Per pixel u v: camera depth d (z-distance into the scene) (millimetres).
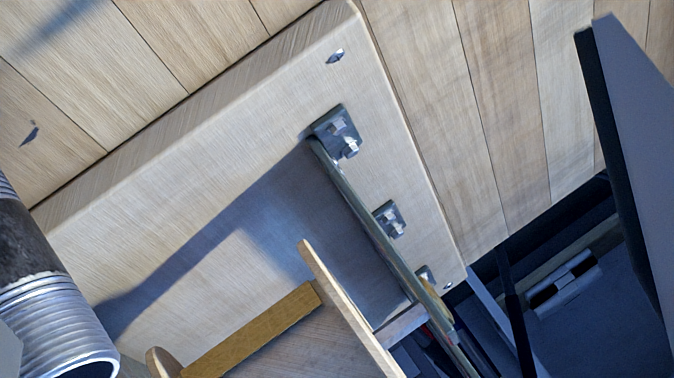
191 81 764
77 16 645
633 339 6595
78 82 694
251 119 797
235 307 1059
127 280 886
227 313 1059
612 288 6654
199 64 753
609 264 6678
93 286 861
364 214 851
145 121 771
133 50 700
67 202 771
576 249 6155
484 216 1353
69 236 782
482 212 1336
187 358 1092
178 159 783
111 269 856
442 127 1069
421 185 1083
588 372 6592
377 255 1168
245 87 771
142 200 800
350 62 813
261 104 789
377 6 825
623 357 6585
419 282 839
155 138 771
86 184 771
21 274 622
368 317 1319
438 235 1229
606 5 1061
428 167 1128
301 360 813
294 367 813
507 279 3882
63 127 722
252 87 770
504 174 1274
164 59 726
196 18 711
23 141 709
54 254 647
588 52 146
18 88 665
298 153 881
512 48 1018
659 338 6581
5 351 168
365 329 792
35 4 617
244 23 745
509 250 6435
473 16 924
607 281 6663
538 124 1209
